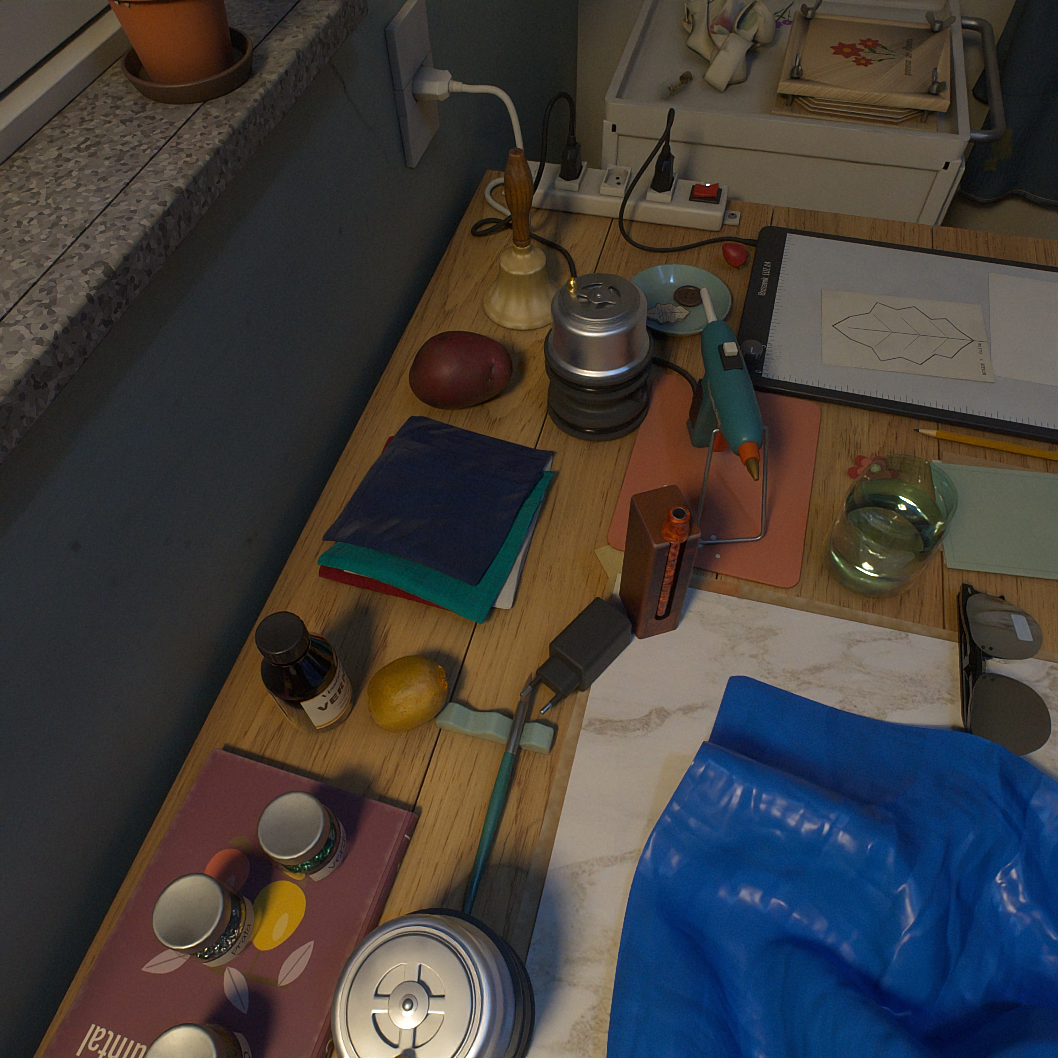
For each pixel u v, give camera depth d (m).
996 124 0.916
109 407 0.440
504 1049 0.387
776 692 0.565
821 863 0.464
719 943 0.476
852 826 0.459
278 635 0.488
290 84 0.495
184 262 0.477
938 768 0.511
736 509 0.659
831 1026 0.412
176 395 0.494
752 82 0.997
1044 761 0.534
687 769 0.537
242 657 0.598
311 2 0.535
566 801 0.528
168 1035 0.402
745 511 0.657
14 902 0.443
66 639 0.442
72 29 0.478
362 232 0.701
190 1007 0.457
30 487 0.397
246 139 0.463
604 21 1.319
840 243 0.843
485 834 0.509
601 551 0.642
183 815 0.518
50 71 0.461
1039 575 0.616
